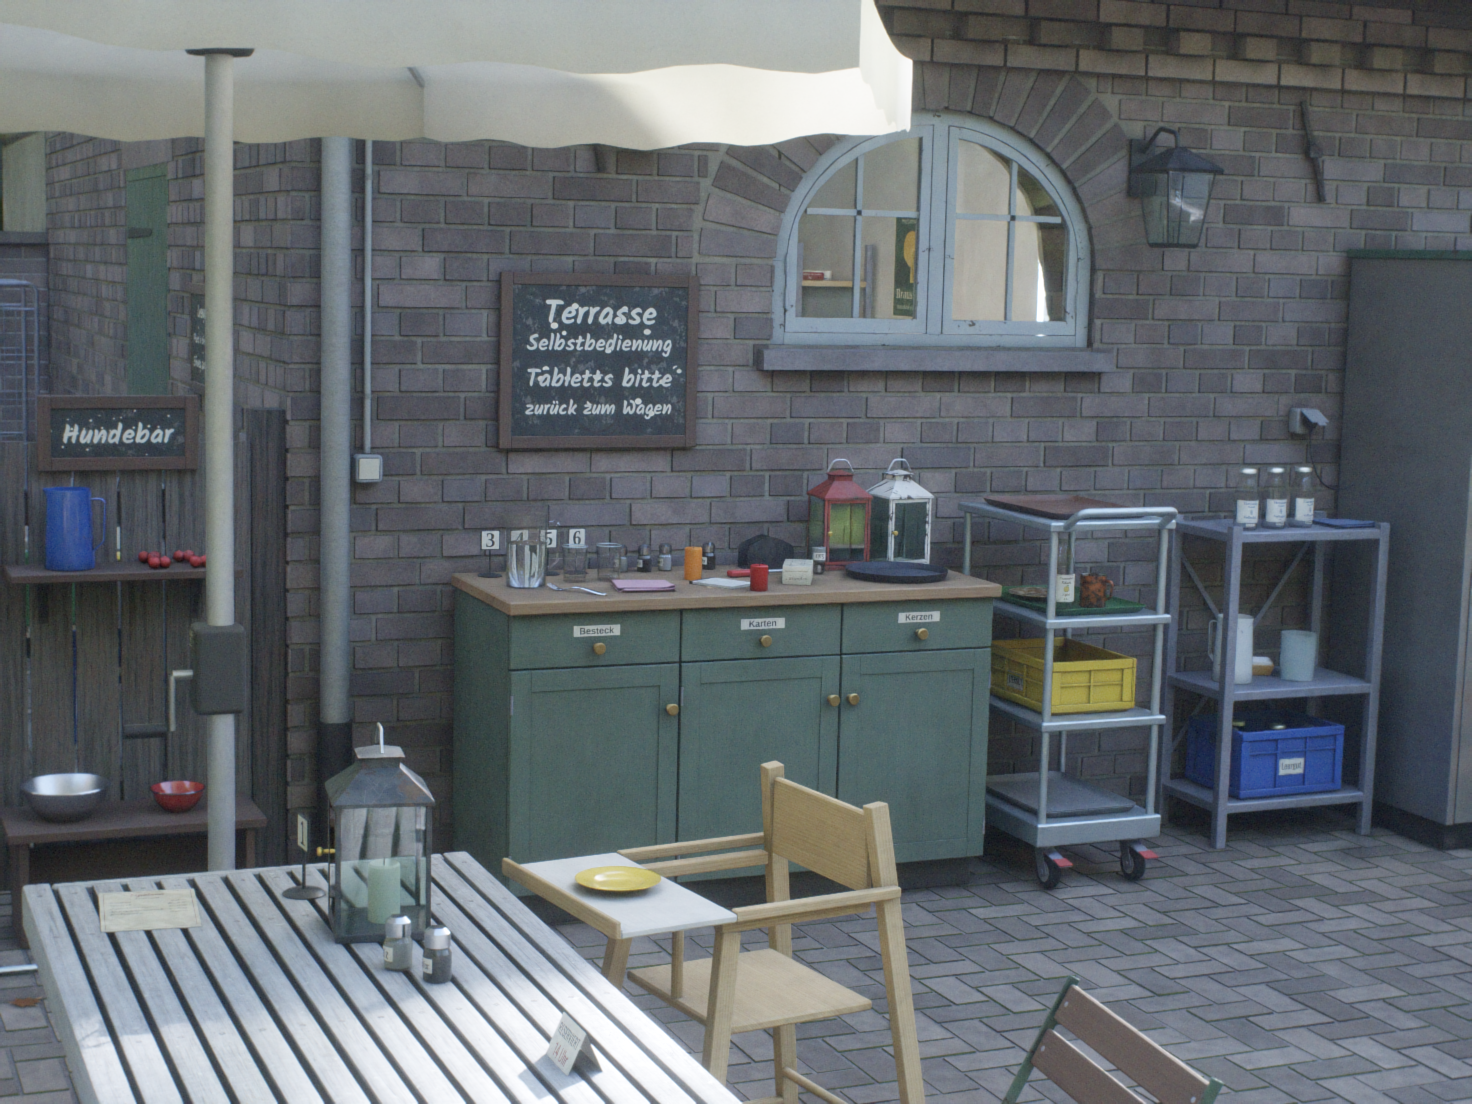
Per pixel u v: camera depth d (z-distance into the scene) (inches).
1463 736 276.67
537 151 248.80
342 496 241.22
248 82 198.62
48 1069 193.19
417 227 244.94
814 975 154.77
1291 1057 204.25
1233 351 287.49
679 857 241.49
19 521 233.51
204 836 241.11
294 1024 119.00
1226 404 288.09
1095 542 283.48
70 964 127.85
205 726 243.81
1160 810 289.02
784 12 119.29
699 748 240.97
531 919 139.06
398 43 111.61
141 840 238.77
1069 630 277.42
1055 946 236.18
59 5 105.22
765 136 181.92
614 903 142.99
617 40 115.95
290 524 243.47
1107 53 273.49
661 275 255.35
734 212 258.74
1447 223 298.05
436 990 125.15
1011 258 274.91
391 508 247.63
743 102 182.96
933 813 253.17
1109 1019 115.33
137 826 228.42
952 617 250.85
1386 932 243.76
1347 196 291.26
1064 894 255.97
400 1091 109.88
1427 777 280.55
